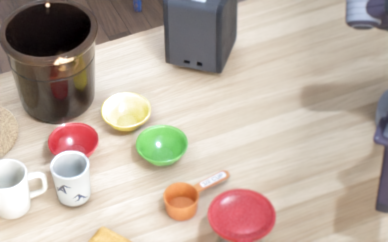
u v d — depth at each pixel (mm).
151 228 1872
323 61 2157
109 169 1997
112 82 2187
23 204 1911
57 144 2040
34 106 2081
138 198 1931
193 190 1889
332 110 2045
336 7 2286
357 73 2117
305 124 2024
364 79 2101
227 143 2011
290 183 1914
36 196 1966
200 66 2149
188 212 1858
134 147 2033
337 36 2212
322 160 1947
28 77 2016
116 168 1996
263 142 2001
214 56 2113
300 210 1862
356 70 2124
